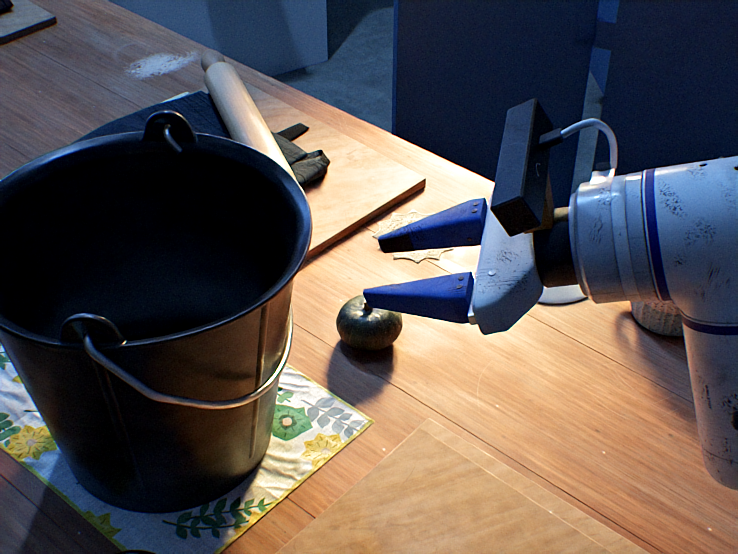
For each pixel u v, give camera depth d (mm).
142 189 1080
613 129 1905
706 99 1806
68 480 1067
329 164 1454
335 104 3077
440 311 835
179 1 2899
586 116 3035
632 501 1052
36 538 1015
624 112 1877
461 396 1158
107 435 937
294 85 3157
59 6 1860
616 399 1156
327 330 1237
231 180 1055
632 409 1145
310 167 1429
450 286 827
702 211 759
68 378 881
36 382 919
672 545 1013
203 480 1013
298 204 979
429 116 1822
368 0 3586
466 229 890
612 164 855
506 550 974
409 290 844
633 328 1242
